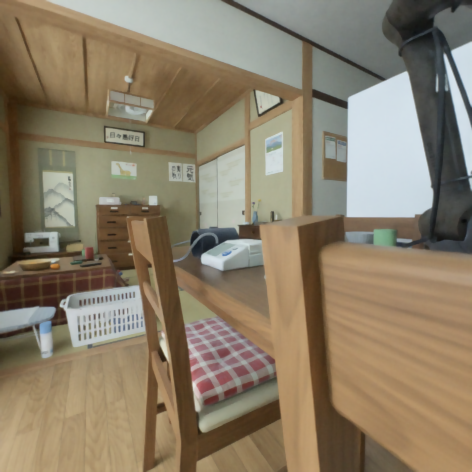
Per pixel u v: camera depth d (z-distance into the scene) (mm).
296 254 115
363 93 1741
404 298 86
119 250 3668
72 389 1171
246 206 3226
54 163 3540
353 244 109
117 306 1642
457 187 362
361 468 770
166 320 440
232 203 3578
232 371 570
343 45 2253
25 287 1833
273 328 142
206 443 489
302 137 2199
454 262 75
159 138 4294
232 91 3123
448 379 79
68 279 1973
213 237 750
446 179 368
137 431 941
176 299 447
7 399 1109
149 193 4254
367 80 2668
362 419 111
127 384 1205
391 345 93
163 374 669
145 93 3145
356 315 104
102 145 3837
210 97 3279
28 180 3406
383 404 101
